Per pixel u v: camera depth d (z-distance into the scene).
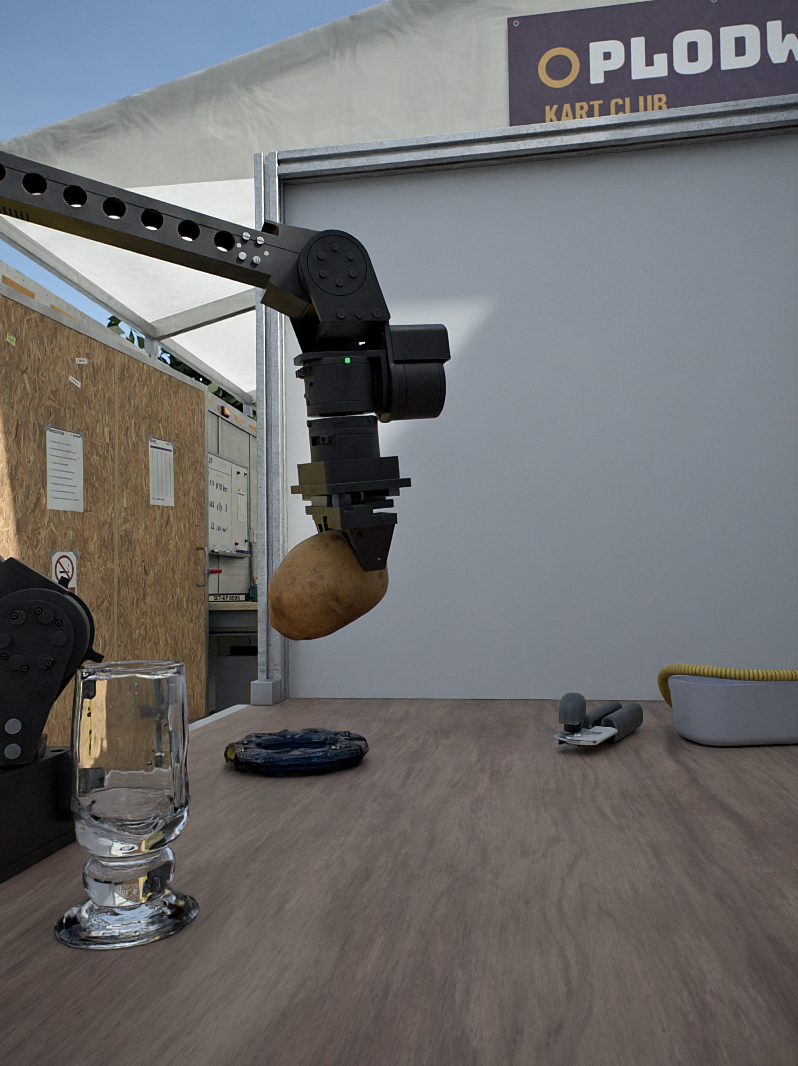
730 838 0.586
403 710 1.193
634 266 1.297
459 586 1.311
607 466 1.285
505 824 0.625
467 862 0.542
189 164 2.547
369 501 0.674
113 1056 0.328
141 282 3.768
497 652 1.295
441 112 2.447
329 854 0.563
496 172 1.342
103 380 3.295
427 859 0.549
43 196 0.595
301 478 0.691
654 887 0.495
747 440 1.254
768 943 0.419
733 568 1.246
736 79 2.334
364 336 0.695
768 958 0.403
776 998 0.365
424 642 1.314
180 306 4.135
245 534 5.549
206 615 4.080
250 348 4.908
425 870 0.528
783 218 1.266
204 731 1.050
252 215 3.418
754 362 1.260
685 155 1.295
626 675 1.261
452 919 0.451
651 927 0.439
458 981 0.382
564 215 1.320
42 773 0.570
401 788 0.739
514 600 1.295
